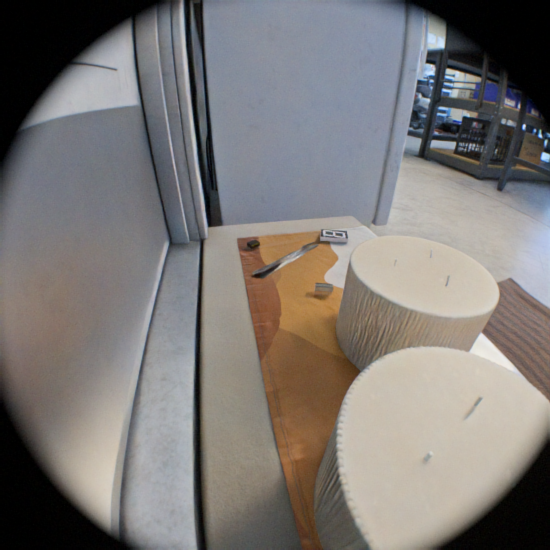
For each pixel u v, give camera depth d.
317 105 0.611
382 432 0.132
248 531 0.166
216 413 0.240
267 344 0.308
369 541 0.092
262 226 0.578
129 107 0.298
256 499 0.184
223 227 0.571
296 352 0.299
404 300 0.219
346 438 0.129
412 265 0.268
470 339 0.224
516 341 0.499
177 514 0.170
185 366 0.280
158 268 0.387
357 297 0.252
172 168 0.418
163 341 0.302
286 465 0.204
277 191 0.714
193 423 0.236
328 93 0.599
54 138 0.143
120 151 0.265
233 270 0.435
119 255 0.244
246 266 0.443
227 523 0.170
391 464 0.119
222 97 0.558
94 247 0.195
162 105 0.363
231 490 0.189
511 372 0.158
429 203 1.192
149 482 0.184
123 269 0.250
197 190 0.466
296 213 0.763
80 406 0.147
